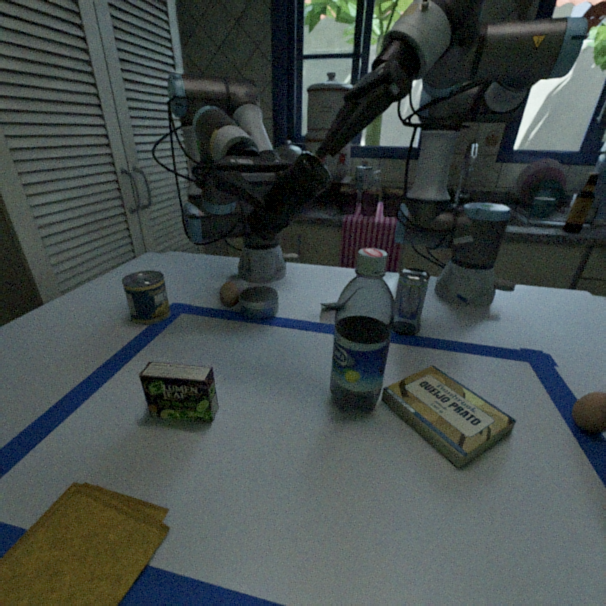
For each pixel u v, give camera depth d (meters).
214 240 0.750
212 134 0.495
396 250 1.516
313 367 0.536
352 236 1.535
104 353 0.561
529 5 1.430
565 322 0.677
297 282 0.834
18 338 0.596
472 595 0.275
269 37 1.788
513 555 0.301
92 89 0.942
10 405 0.453
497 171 1.814
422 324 0.661
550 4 1.490
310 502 0.342
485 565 0.294
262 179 0.460
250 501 0.342
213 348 0.578
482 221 0.666
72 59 0.881
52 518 0.318
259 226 0.414
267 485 0.357
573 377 0.524
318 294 0.775
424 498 0.347
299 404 0.463
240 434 0.416
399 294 0.601
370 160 1.942
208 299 0.744
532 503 0.344
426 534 0.316
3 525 0.317
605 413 0.402
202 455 0.389
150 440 0.406
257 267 0.813
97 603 0.261
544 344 0.605
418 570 0.290
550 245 1.392
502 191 1.852
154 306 0.633
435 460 0.388
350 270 0.920
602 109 1.603
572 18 0.393
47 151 0.843
